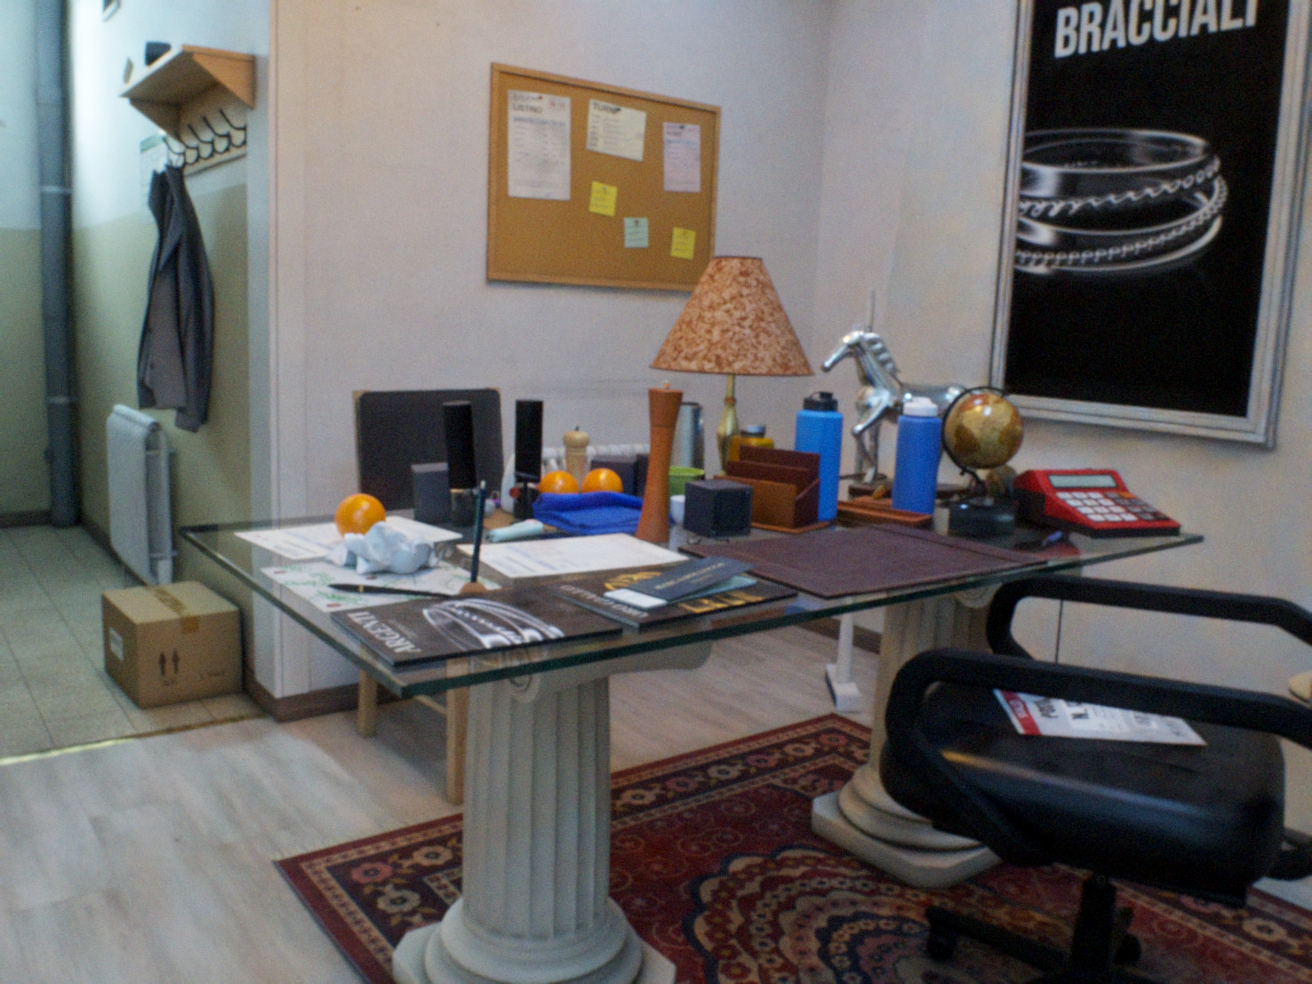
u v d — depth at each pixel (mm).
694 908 2060
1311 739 1229
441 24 2886
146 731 2796
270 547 1613
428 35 2869
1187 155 2771
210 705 3003
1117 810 1387
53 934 1868
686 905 2069
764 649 3755
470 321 3077
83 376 5050
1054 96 3067
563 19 3107
